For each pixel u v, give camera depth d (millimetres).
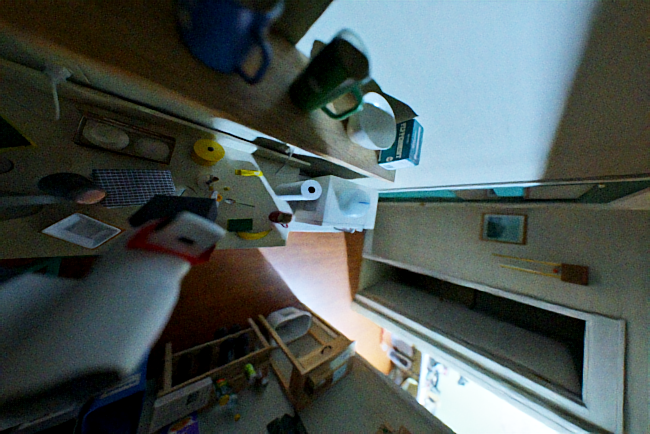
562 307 1421
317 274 2306
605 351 1261
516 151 574
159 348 1316
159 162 585
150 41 179
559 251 1492
